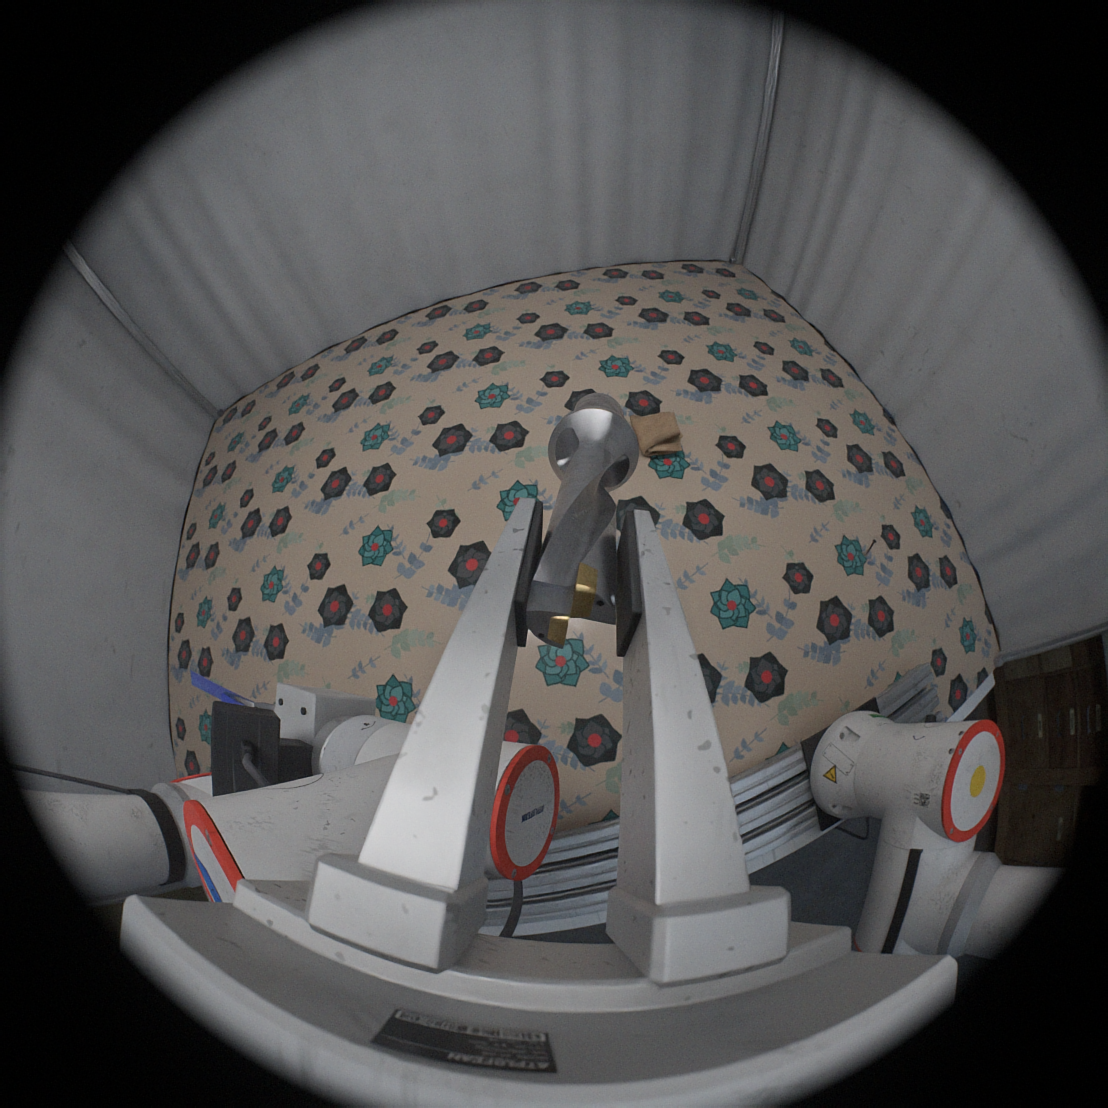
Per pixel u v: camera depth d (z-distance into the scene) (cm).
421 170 45.4
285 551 55.5
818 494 51.7
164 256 29.0
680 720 5.2
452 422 62.0
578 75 29.4
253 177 28.2
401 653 47.6
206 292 45.0
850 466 53.4
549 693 44.6
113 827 7.6
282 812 7.5
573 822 38.2
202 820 5.1
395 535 54.5
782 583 47.1
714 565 48.9
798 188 45.7
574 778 40.4
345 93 21.1
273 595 52.5
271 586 53.2
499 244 69.8
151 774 33.0
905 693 36.3
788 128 34.0
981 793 13.2
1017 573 32.4
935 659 39.4
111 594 36.6
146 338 41.5
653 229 71.9
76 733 18.9
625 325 69.5
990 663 36.4
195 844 5.6
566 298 75.3
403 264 66.6
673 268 80.3
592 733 42.4
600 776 40.3
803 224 52.8
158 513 54.0
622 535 9.4
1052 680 52.4
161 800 14.8
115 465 39.5
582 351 66.7
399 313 79.1
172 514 59.2
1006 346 22.6
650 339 67.2
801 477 53.1
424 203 53.6
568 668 45.6
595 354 66.1
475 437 60.2
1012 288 15.5
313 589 52.3
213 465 68.5
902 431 55.2
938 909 9.4
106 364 31.1
